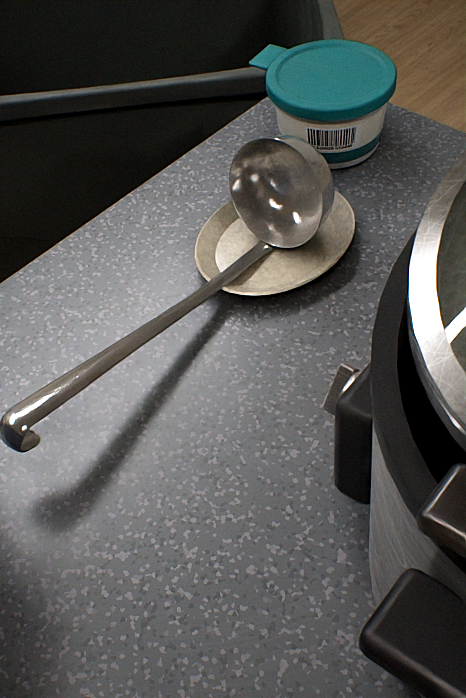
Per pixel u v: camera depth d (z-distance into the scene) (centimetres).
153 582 52.8
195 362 63.9
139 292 69.1
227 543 54.1
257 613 51.0
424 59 256.3
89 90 96.7
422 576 35.4
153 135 102.5
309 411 60.2
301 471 57.1
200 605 51.6
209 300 67.9
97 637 50.8
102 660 49.9
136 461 58.6
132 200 76.6
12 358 65.5
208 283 66.4
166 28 119.4
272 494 56.2
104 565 53.8
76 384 57.2
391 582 41.9
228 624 50.7
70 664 49.9
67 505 56.8
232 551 53.8
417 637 33.8
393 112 82.1
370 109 72.4
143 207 75.9
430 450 37.4
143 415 61.1
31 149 102.8
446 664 33.0
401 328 39.9
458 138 78.8
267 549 53.7
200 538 54.5
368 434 47.1
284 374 62.5
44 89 124.2
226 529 54.8
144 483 57.5
